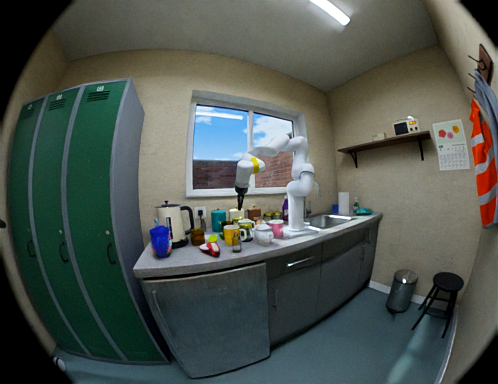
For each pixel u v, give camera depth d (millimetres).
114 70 681
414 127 884
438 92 646
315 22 755
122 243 539
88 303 342
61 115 290
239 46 1064
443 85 575
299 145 950
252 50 1132
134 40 636
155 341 504
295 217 950
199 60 1060
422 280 850
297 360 656
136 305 498
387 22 526
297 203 948
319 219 1518
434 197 852
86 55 450
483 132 243
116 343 364
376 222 1338
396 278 942
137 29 542
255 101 1374
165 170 990
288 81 1537
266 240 739
